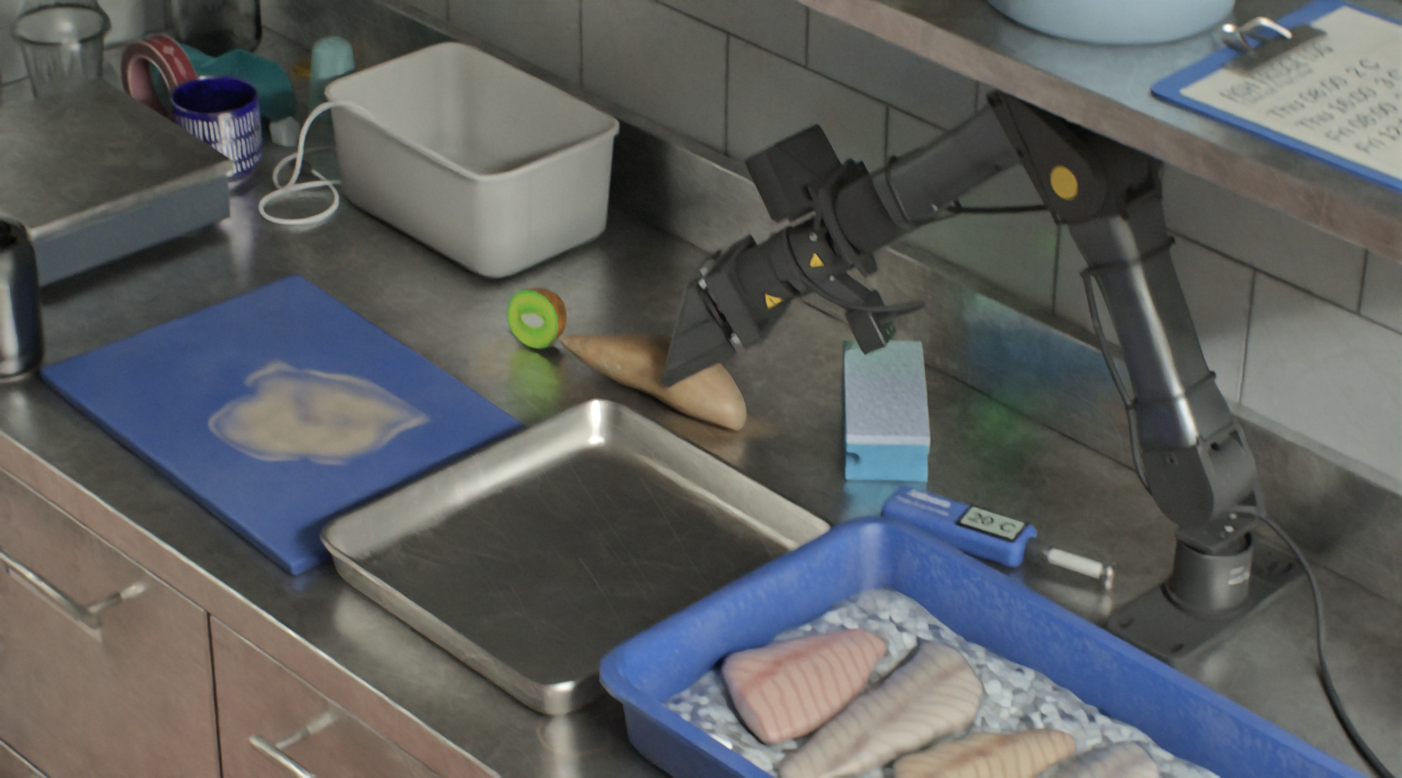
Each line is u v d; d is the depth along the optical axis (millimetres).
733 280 2749
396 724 2459
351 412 2787
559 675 2483
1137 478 2741
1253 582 2590
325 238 3087
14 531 2853
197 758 2749
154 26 3634
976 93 2760
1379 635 2548
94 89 3182
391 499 2621
